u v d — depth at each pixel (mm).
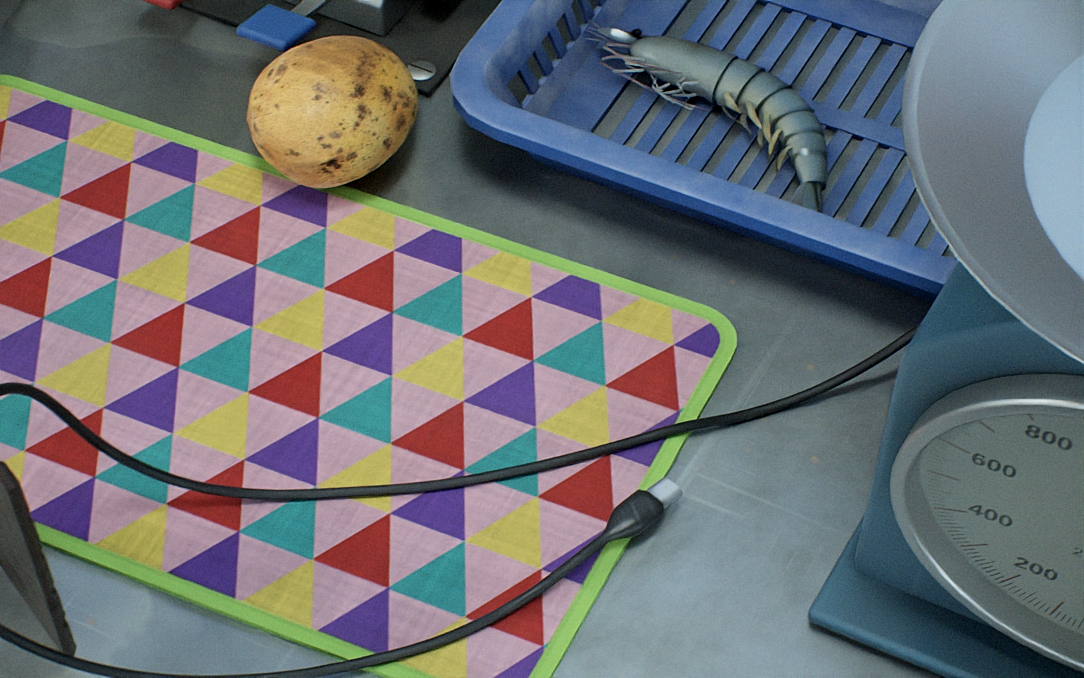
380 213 965
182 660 832
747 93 990
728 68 996
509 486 877
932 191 650
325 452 886
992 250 643
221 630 840
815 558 862
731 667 832
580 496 874
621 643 838
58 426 893
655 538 867
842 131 999
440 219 963
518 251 952
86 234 956
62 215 963
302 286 939
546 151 934
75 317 928
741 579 856
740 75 993
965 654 823
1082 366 694
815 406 907
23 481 876
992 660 821
